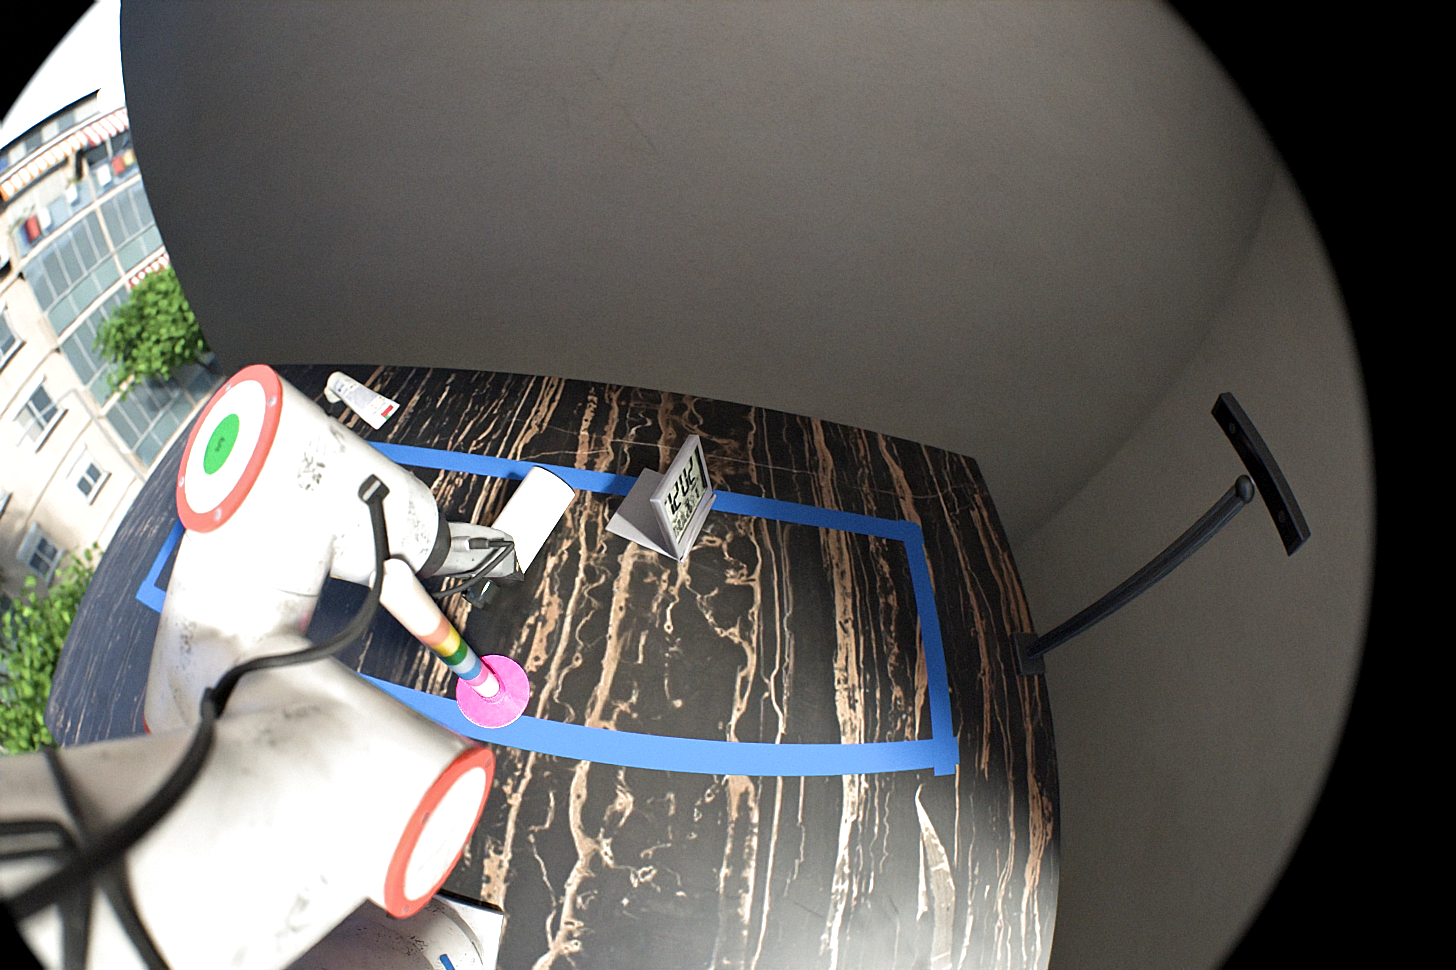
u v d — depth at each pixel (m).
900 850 0.301
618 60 0.337
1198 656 0.323
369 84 0.335
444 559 0.289
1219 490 0.315
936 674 0.414
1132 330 0.406
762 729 0.380
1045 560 0.858
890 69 0.279
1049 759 0.338
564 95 0.379
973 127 0.299
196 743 0.057
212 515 0.121
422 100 0.371
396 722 0.132
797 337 0.635
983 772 0.341
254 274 0.579
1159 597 0.463
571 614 0.439
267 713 0.099
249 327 0.686
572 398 0.633
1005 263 0.435
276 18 0.189
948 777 0.342
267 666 0.115
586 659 0.412
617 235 0.542
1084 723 0.595
